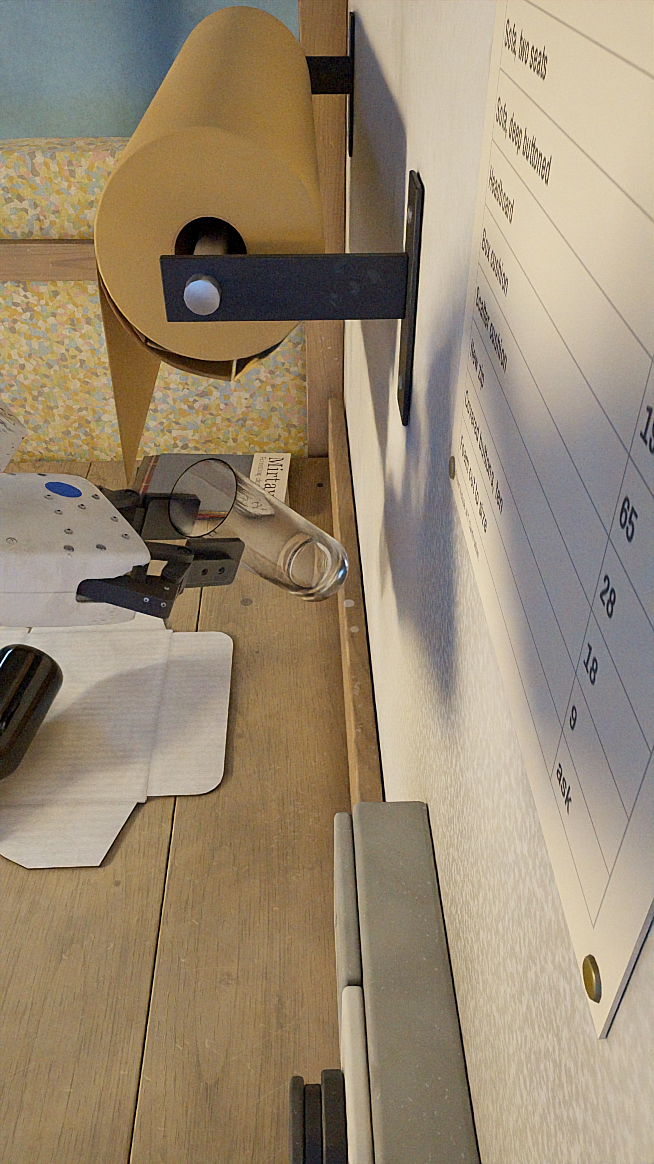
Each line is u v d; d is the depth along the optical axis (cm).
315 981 65.9
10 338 119.4
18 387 124.3
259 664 92.0
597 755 17.3
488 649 28.1
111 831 75.7
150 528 56.8
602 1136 18.2
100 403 126.5
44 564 44.8
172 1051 62.1
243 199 46.5
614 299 15.8
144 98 144.8
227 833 75.9
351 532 94.9
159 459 120.6
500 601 25.5
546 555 20.6
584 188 17.4
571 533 18.6
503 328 24.5
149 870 73.1
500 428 25.1
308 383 120.5
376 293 44.4
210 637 94.8
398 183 50.7
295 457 133.8
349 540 93.7
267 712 86.8
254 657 92.8
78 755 82.2
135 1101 59.8
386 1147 32.0
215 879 72.5
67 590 46.2
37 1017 64.0
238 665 91.9
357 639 81.6
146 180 45.8
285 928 69.2
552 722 20.4
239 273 43.5
